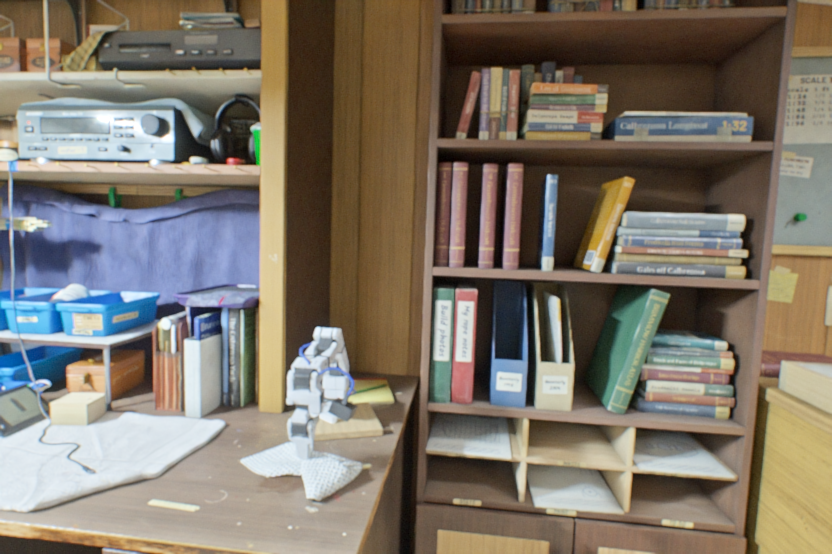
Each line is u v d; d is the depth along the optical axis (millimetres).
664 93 1356
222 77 1127
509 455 1207
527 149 1155
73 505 768
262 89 1116
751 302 1122
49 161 1249
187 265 1457
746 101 1180
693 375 1174
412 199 1493
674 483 1337
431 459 1432
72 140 1216
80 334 1198
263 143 1126
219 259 1456
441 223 1204
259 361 1245
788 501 1051
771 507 1107
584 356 1446
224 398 1214
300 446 866
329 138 1470
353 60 1480
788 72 1049
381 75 1473
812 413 974
